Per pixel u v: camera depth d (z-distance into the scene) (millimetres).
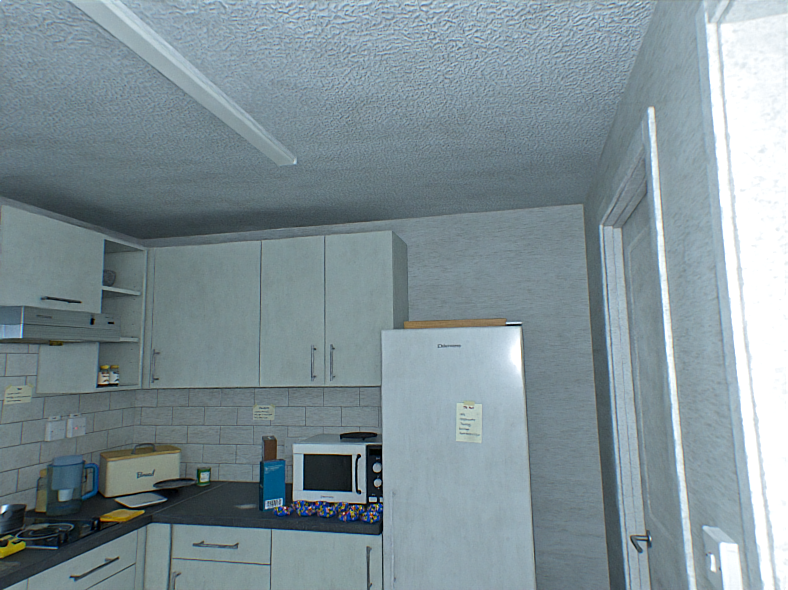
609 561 2354
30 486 2440
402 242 2695
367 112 1621
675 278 1098
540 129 1764
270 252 2628
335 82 1446
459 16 1183
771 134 779
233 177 2165
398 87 1478
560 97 1554
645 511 1824
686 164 996
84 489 2559
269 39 1254
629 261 1875
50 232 2209
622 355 1917
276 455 2620
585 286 2569
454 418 2007
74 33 1231
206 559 2254
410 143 1855
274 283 2603
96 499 2574
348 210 2656
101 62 1346
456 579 1939
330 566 2125
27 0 1125
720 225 797
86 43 1268
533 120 1697
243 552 2219
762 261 762
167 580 2274
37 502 2388
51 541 1959
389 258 2475
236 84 1451
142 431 3049
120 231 3008
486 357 2004
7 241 2029
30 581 1795
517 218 2686
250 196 2412
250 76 1412
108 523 2155
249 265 2647
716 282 870
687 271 1017
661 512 1601
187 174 2126
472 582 1924
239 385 2583
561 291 2593
